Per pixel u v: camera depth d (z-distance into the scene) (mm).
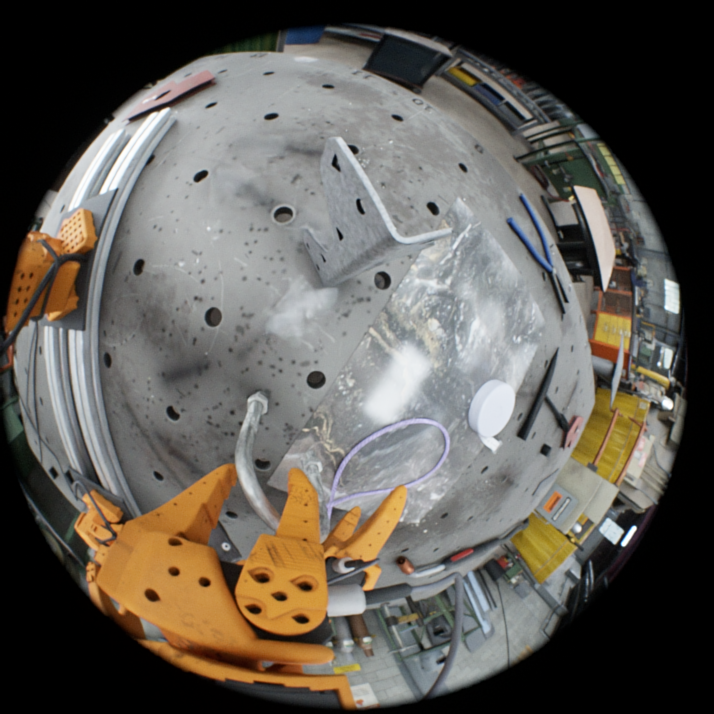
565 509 602
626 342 1023
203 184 124
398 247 58
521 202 191
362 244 72
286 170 139
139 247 123
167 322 150
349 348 190
